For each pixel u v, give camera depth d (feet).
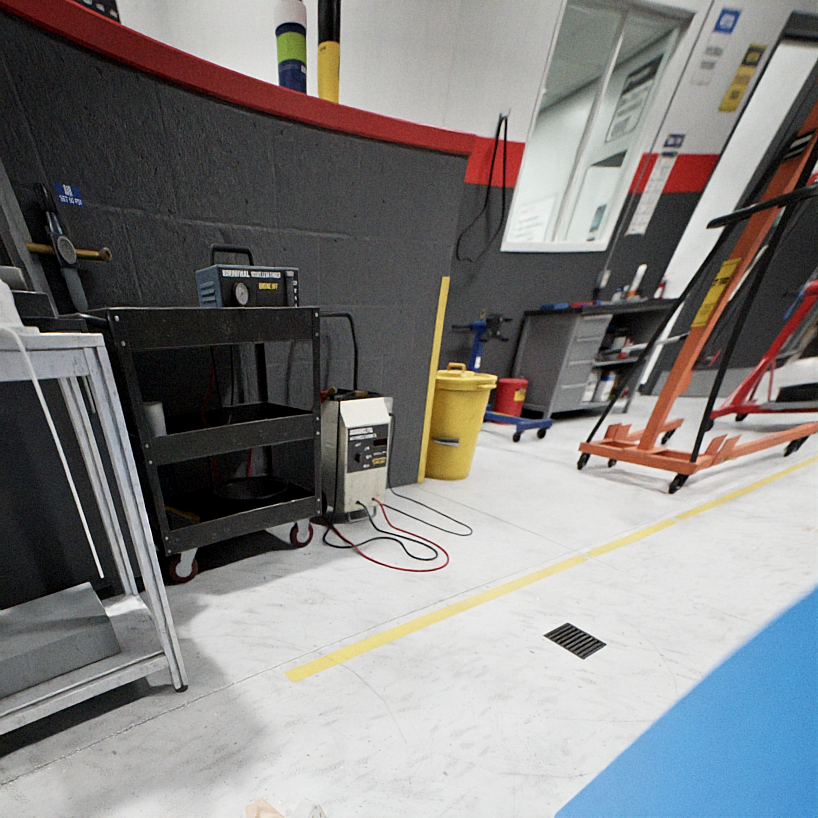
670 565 6.304
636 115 13.075
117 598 4.656
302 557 6.370
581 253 13.316
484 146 10.256
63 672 3.712
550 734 3.804
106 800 3.384
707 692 1.128
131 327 3.823
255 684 4.341
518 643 4.790
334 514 7.100
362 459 6.613
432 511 7.779
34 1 3.864
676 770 1.155
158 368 5.430
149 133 4.411
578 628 5.018
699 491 8.960
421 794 3.388
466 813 3.254
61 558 4.536
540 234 21.800
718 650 4.701
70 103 4.123
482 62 9.517
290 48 5.491
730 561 6.394
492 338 12.154
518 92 10.160
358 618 5.157
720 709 1.034
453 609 5.294
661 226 14.561
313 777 3.525
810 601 0.865
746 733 0.899
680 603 5.471
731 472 9.932
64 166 4.235
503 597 5.519
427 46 9.497
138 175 4.484
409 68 9.855
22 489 3.967
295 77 5.590
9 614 3.862
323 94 5.865
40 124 4.088
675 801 1.099
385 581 5.808
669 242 15.147
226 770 3.588
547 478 9.572
